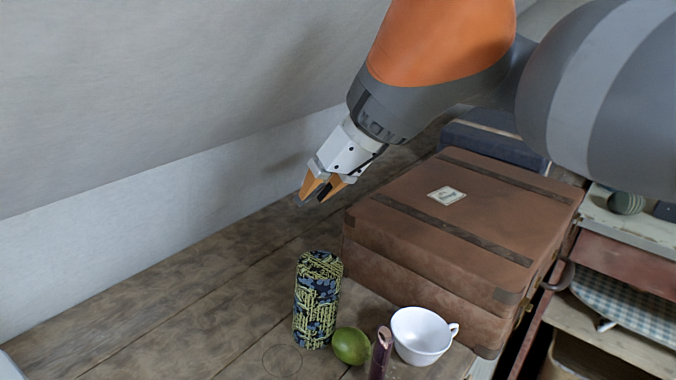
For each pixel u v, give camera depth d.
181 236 0.969
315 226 1.098
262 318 0.823
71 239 0.768
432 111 0.496
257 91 0.778
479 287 0.747
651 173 0.307
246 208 1.110
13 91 0.410
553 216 0.938
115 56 0.449
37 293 0.755
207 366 0.725
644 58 0.291
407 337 0.795
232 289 0.882
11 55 0.367
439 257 0.781
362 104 0.503
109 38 0.417
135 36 0.437
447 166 1.110
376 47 0.491
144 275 0.898
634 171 0.313
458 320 0.796
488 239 0.842
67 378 0.687
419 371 0.752
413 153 1.541
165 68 0.527
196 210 0.976
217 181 0.995
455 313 0.795
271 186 1.159
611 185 0.344
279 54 0.682
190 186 0.937
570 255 1.283
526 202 0.981
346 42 0.812
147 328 0.782
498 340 0.765
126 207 0.832
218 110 0.755
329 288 0.711
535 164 1.235
